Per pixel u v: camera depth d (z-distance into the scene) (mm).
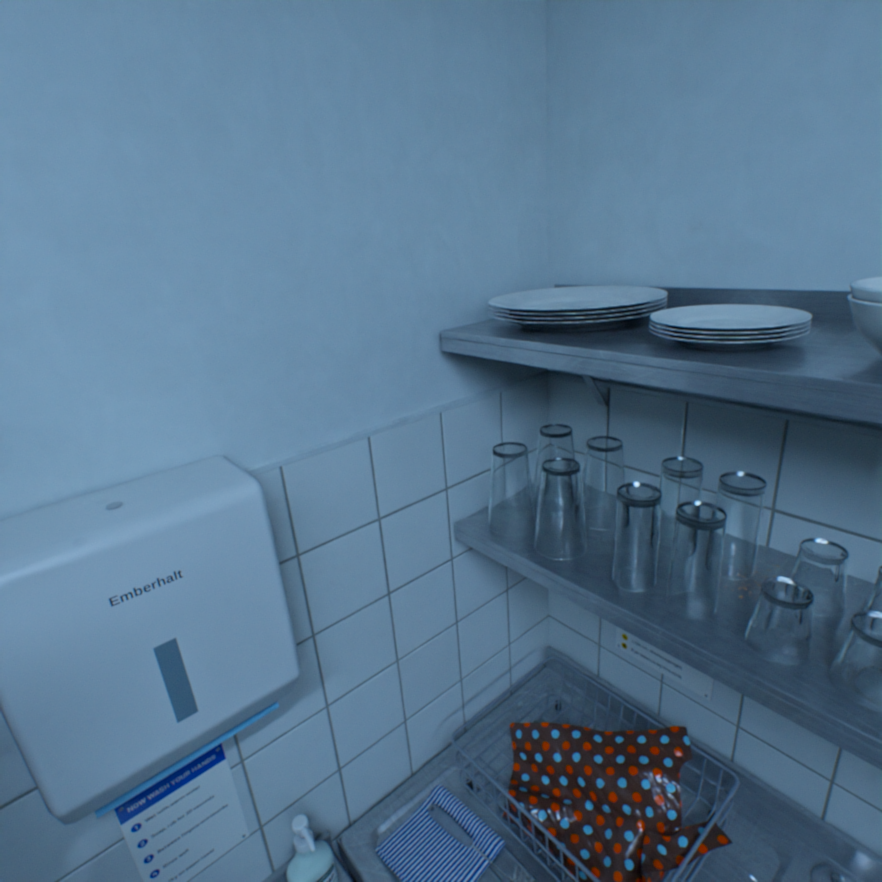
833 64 657
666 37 787
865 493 753
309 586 860
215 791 830
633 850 907
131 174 592
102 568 537
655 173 853
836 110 667
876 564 767
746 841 961
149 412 658
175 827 800
